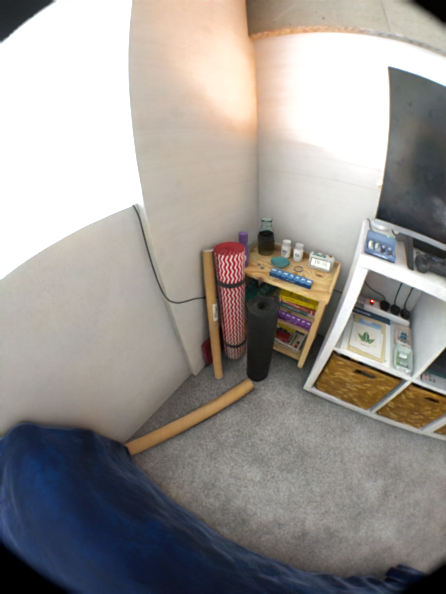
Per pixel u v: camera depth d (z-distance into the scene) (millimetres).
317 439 719
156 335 725
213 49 344
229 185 737
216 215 742
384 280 784
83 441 388
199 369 1039
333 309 1050
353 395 734
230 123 591
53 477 186
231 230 862
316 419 798
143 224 522
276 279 821
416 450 525
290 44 373
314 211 827
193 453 703
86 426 508
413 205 371
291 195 846
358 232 755
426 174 302
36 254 295
